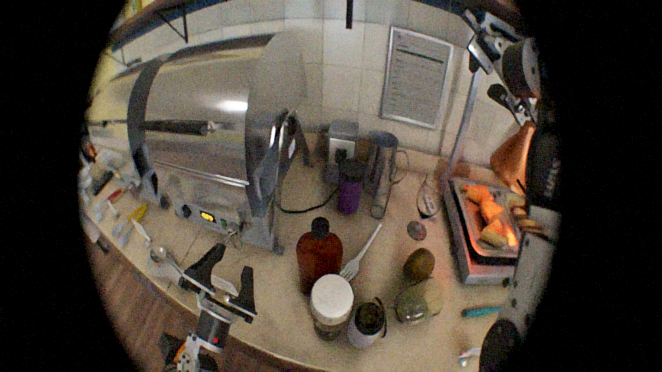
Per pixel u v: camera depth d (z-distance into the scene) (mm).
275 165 508
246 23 676
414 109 715
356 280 501
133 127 464
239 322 406
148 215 599
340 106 791
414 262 450
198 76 374
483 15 389
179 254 511
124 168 534
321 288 322
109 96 467
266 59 385
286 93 530
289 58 506
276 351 369
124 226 542
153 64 492
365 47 649
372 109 766
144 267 453
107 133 482
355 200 617
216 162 390
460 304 422
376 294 472
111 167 583
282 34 433
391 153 627
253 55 363
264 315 427
